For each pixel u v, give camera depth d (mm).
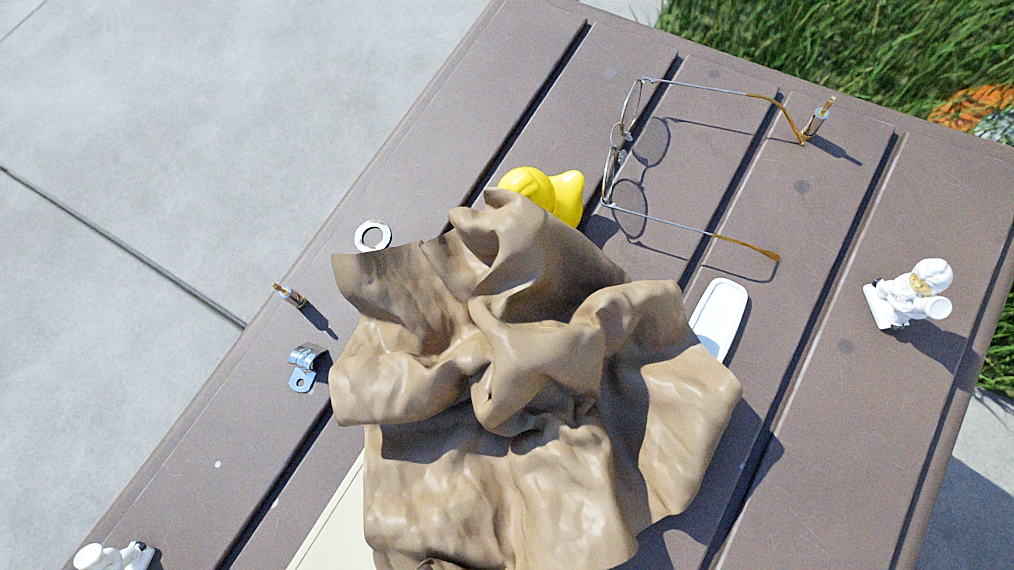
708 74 487
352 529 383
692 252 429
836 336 393
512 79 510
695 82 485
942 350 382
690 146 463
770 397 384
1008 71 1011
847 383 381
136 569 386
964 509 822
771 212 433
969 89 1030
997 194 417
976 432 856
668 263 428
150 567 391
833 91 476
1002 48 986
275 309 462
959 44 992
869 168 437
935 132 450
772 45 1139
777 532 354
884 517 350
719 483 368
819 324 402
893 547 344
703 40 1128
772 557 349
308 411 419
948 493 831
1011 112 1004
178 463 416
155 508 406
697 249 438
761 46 1084
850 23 1137
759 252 422
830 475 362
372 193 483
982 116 1004
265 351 441
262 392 428
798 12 1081
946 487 834
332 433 410
